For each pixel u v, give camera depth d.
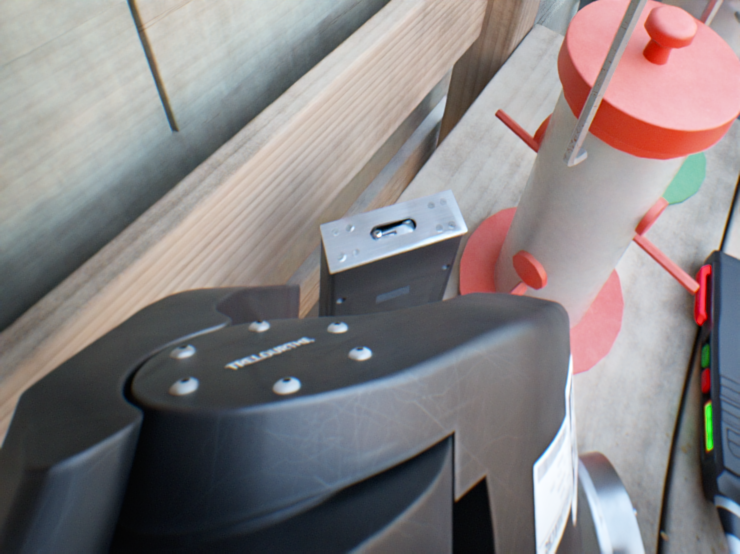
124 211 0.381
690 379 0.421
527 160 0.528
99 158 0.334
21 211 0.308
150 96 0.349
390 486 0.097
